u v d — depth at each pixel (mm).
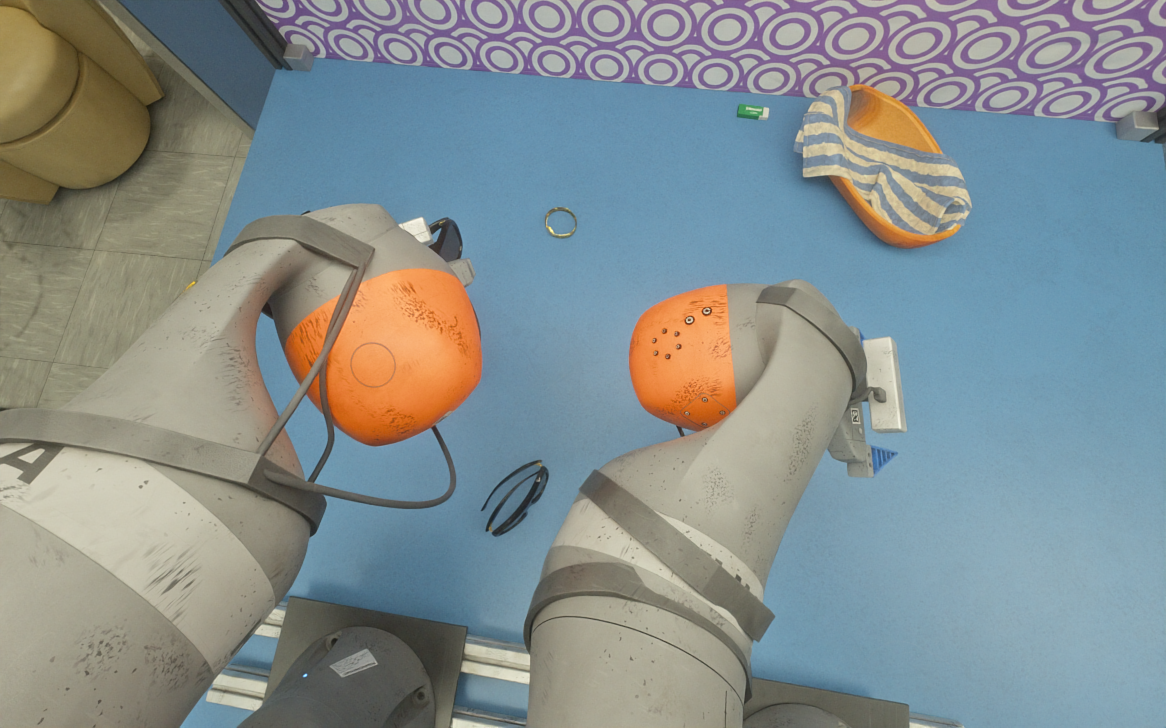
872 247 926
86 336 1896
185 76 1454
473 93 1051
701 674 247
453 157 1017
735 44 912
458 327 338
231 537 211
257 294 277
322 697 620
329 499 868
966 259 911
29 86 1657
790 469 321
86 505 183
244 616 219
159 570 189
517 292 941
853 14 824
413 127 1038
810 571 803
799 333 352
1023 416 842
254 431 233
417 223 507
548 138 1016
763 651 779
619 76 1024
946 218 848
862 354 371
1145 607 767
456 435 883
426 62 1062
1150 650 753
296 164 1032
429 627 769
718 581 271
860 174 932
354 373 308
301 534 247
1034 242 912
